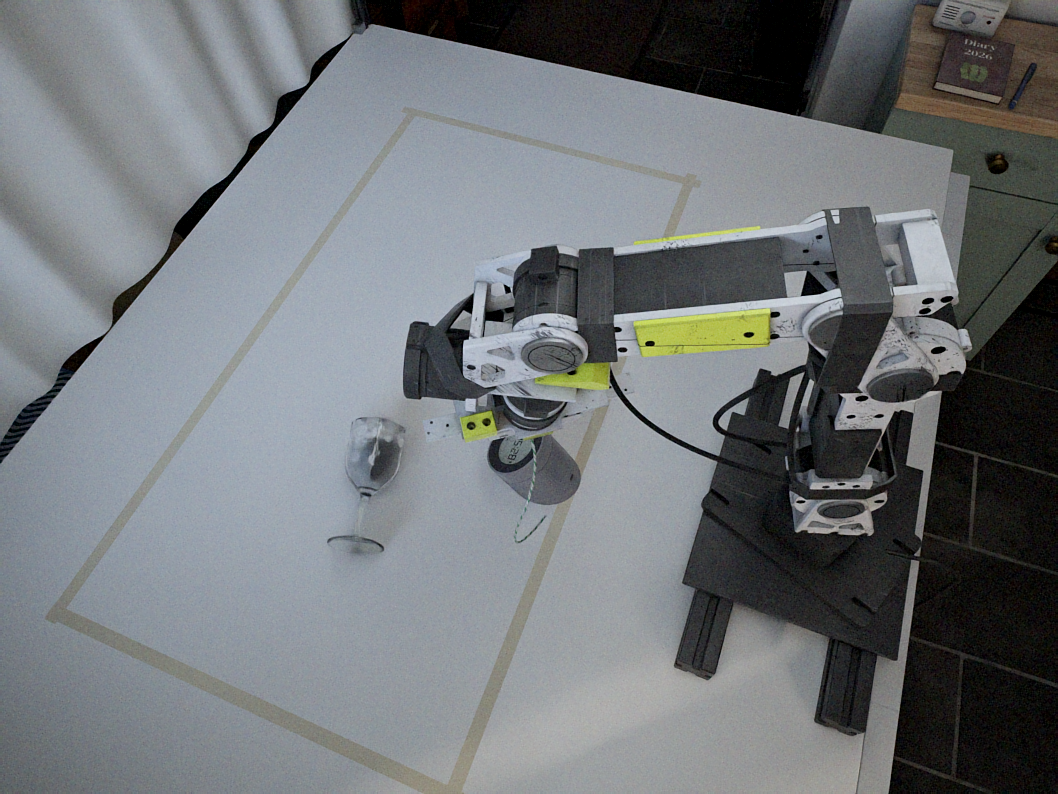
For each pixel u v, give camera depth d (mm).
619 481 919
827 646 810
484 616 840
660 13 2898
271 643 833
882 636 769
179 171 1143
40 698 811
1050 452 1892
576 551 875
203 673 818
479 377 526
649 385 988
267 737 783
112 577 878
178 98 1080
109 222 1028
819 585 789
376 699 798
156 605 859
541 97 1296
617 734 773
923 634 1675
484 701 793
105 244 1038
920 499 896
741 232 481
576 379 540
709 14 2888
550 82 1316
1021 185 1490
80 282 1010
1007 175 1483
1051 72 1411
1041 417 1944
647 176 1188
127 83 1008
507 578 861
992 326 1829
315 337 1048
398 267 1109
